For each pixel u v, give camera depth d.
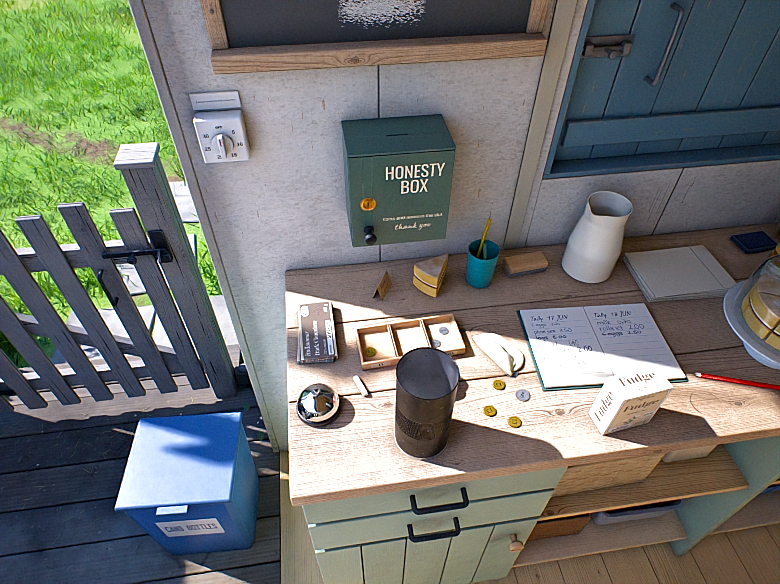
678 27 0.997
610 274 1.255
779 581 1.633
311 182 1.114
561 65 1.002
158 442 1.485
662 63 1.047
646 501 1.309
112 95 4.512
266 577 1.630
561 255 1.324
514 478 1.022
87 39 5.246
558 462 0.954
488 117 1.067
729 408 1.022
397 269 1.284
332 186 1.129
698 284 1.226
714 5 1.018
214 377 1.974
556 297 1.223
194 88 0.937
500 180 1.185
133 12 0.836
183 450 1.469
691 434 0.982
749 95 1.177
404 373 0.894
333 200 1.156
